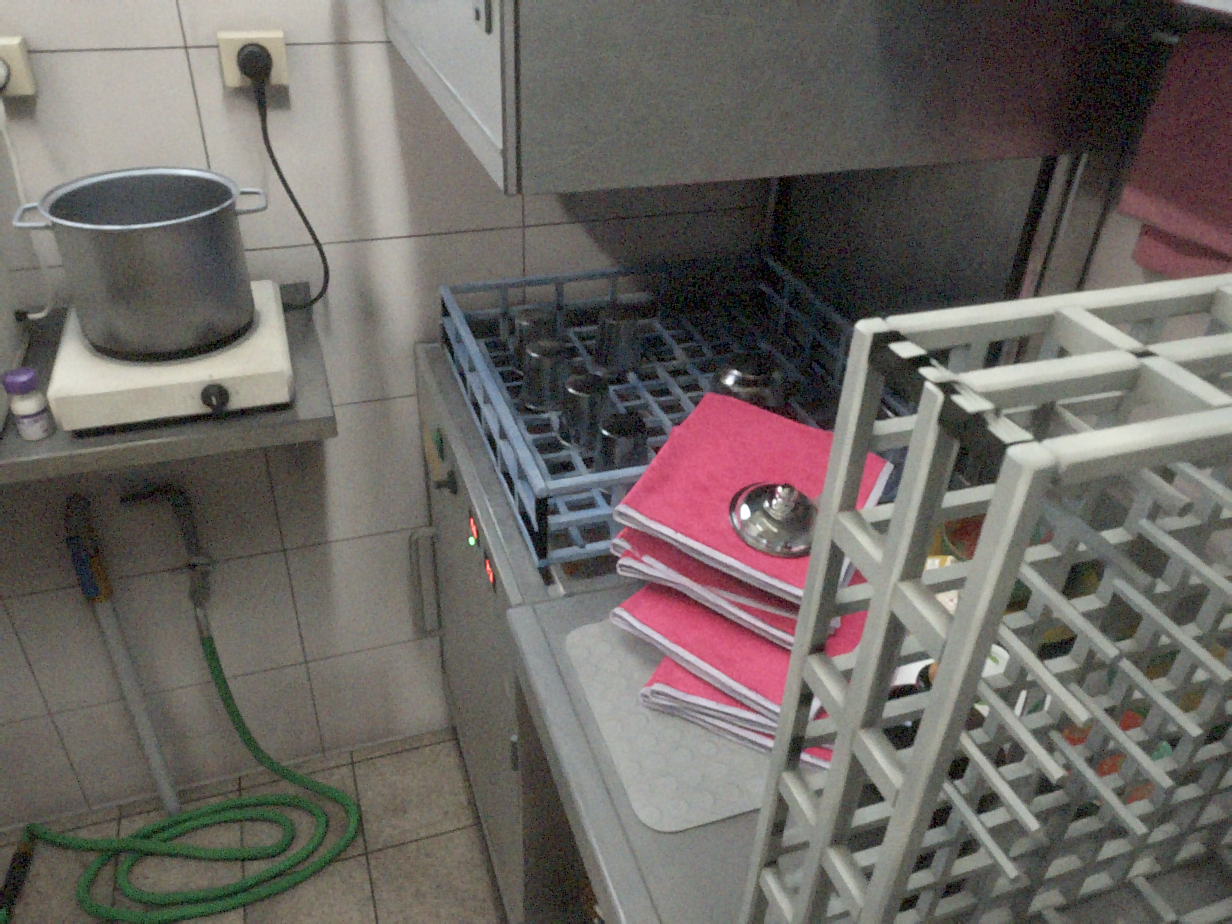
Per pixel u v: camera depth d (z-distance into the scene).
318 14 1.162
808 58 0.748
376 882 1.633
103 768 1.681
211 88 1.167
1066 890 0.704
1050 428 1.077
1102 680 0.906
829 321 1.381
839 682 0.432
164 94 1.155
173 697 1.647
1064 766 0.590
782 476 0.908
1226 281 0.405
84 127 1.146
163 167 1.153
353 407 1.461
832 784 0.437
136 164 1.186
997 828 0.606
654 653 0.908
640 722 0.839
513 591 0.991
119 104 1.145
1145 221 0.838
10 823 1.680
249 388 1.103
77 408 1.051
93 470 1.080
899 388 0.342
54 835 1.641
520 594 0.988
